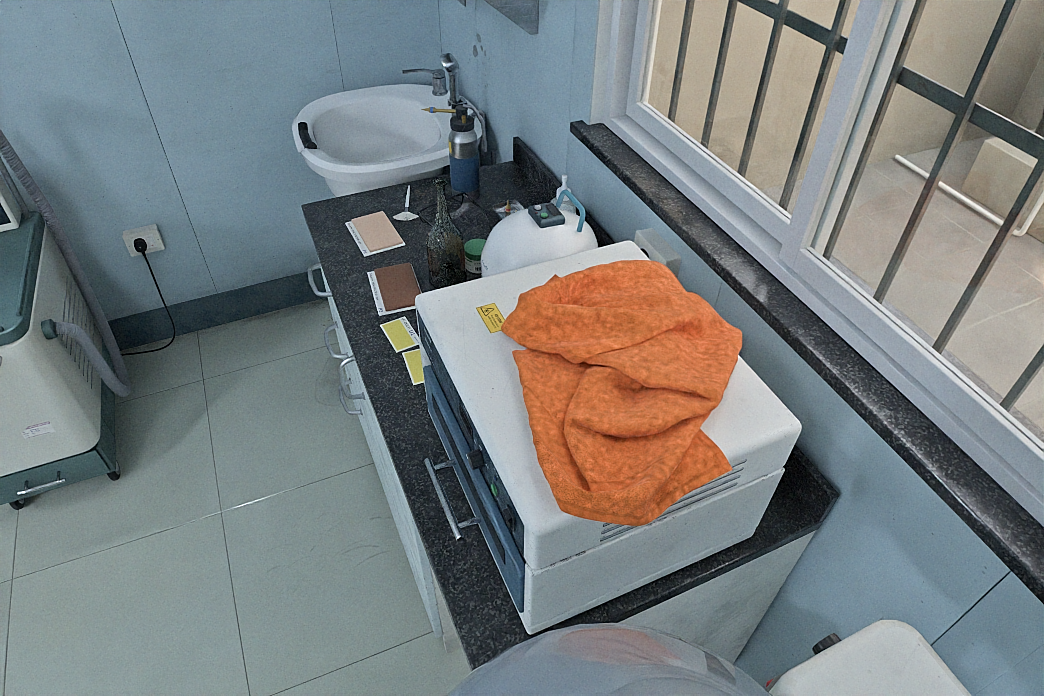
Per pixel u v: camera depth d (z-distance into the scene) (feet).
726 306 3.886
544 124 5.519
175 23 6.240
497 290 3.334
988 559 2.649
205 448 7.191
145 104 6.586
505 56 5.875
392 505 5.775
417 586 6.136
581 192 5.234
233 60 6.678
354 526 6.566
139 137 6.762
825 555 3.645
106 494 6.731
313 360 8.185
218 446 7.215
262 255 8.248
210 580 6.109
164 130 6.826
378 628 5.842
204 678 5.476
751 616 4.220
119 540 6.364
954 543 2.794
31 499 6.651
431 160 6.041
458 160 5.343
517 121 6.037
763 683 4.665
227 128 7.089
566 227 4.025
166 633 5.735
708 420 2.763
